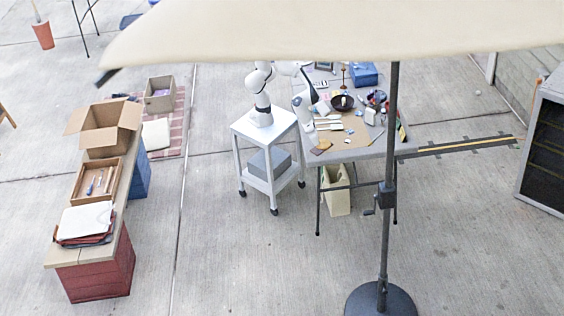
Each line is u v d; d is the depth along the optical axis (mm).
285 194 4054
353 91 3700
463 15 1228
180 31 1070
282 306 3247
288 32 1130
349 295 3207
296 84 3848
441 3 1241
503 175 4000
